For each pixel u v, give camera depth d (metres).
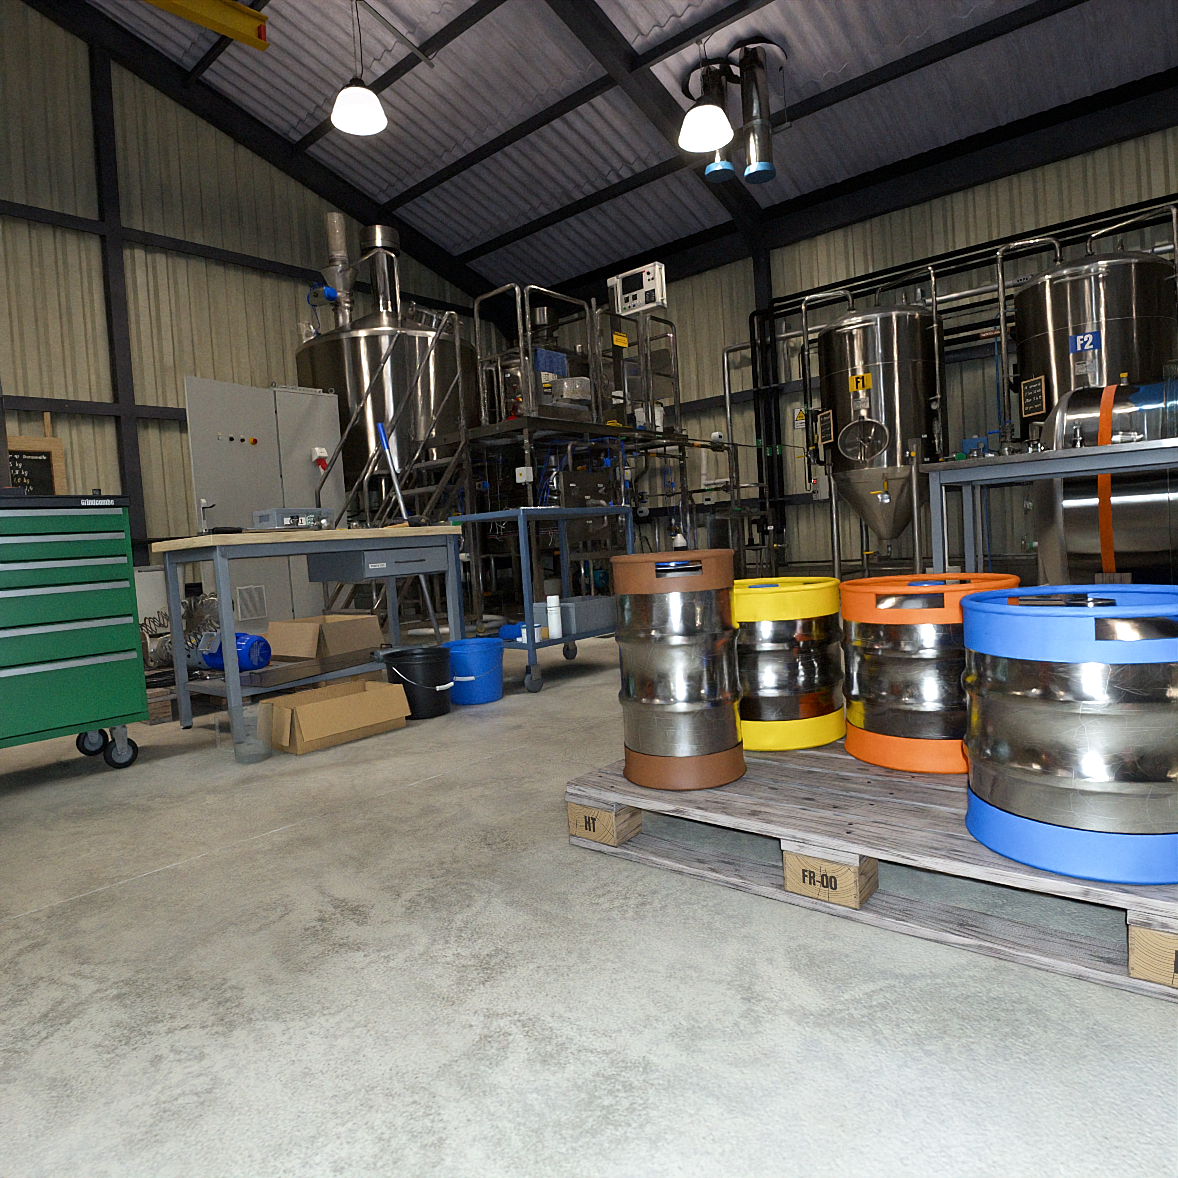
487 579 10.799
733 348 8.618
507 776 2.254
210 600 4.259
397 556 3.434
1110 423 3.261
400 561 3.402
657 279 7.280
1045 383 5.712
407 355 6.448
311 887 1.564
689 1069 0.949
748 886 1.413
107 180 6.967
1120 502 3.175
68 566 2.442
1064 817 1.081
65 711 2.430
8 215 6.391
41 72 6.629
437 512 10.134
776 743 1.826
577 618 3.884
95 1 6.746
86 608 2.482
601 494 6.039
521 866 1.607
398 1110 0.908
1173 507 3.056
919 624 1.569
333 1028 1.080
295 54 7.140
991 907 1.291
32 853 1.836
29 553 2.359
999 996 1.044
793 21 6.145
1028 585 6.994
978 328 6.976
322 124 7.942
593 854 1.646
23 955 1.329
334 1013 1.117
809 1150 0.805
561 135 7.755
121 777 2.494
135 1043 1.062
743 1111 0.870
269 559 6.010
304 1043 1.048
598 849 1.652
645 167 8.076
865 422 6.685
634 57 6.650
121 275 7.071
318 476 6.397
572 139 7.794
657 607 1.572
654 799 1.550
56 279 6.757
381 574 3.368
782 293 8.458
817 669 1.834
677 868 1.517
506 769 2.326
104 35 6.916
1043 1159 0.763
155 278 7.428
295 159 8.426
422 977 1.202
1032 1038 0.951
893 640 1.602
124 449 7.098
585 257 9.810
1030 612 1.089
